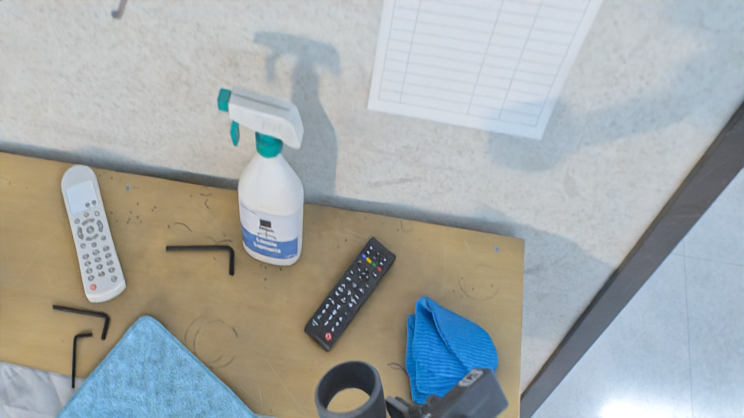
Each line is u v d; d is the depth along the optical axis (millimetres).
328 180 1012
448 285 979
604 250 1025
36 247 1013
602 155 869
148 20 829
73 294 987
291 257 974
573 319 1197
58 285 992
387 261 971
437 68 804
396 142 920
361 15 765
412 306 969
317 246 1004
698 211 900
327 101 882
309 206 1026
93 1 821
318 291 980
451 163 933
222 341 958
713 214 1926
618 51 741
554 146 872
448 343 903
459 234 1005
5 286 993
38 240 1017
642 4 691
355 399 926
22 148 1091
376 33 781
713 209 1931
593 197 935
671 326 1819
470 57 783
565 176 912
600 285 1100
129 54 880
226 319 969
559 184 927
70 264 1003
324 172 999
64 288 990
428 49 785
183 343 958
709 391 1759
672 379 1771
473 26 748
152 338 957
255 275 990
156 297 982
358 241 1005
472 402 541
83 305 981
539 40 747
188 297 981
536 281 1124
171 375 939
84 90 952
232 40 829
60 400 934
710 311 1831
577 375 1780
